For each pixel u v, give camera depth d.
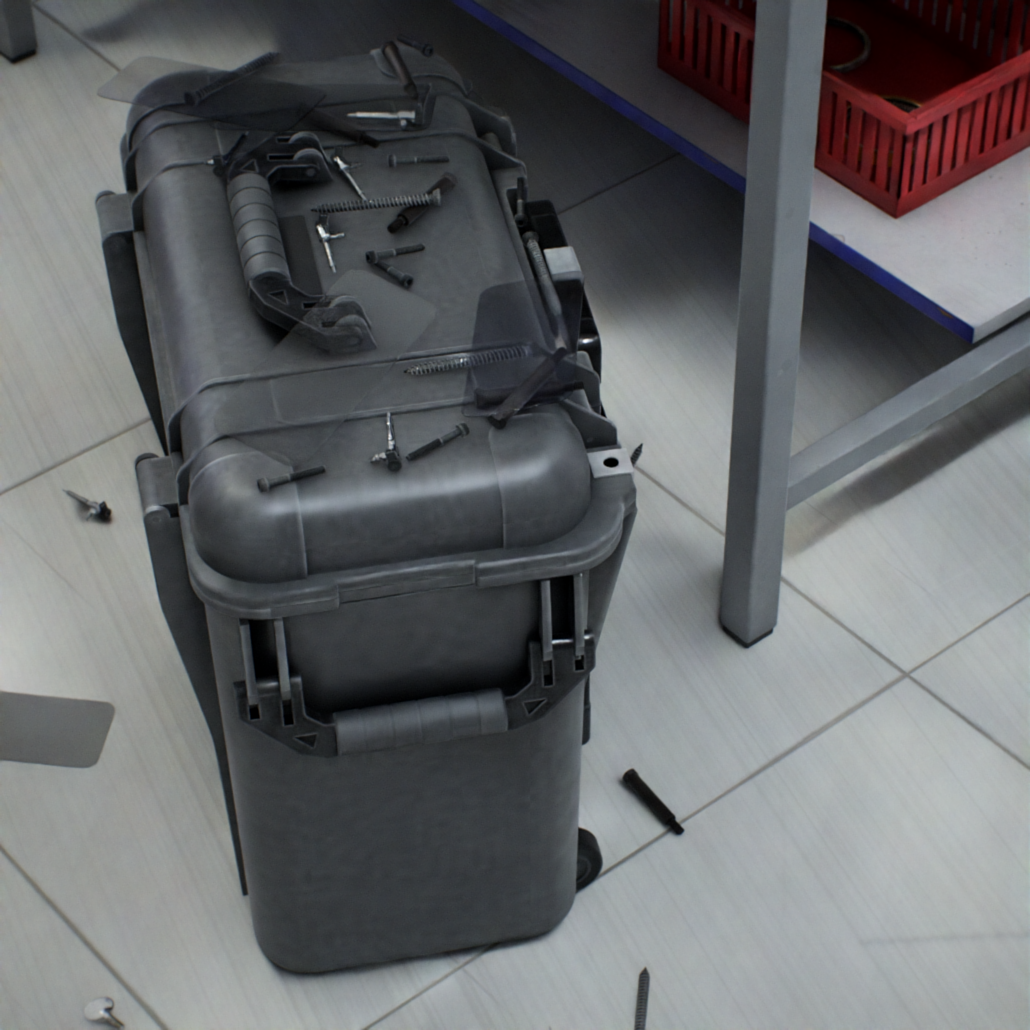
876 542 2.133
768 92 1.719
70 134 2.545
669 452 2.213
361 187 1.763
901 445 2.217
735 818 1.928
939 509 2.161
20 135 2.544
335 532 1.552
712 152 2.243
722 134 2.262
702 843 1.911
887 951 1.841
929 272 2.124
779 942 1.847
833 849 1.906
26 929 1.858
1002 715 1.999
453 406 1.602
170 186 1.768
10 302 2.360
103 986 1.823
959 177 2.203
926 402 2.033
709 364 2.294
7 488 2.186
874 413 2.024
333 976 1.827
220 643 1.613
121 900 1.875
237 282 1.691
